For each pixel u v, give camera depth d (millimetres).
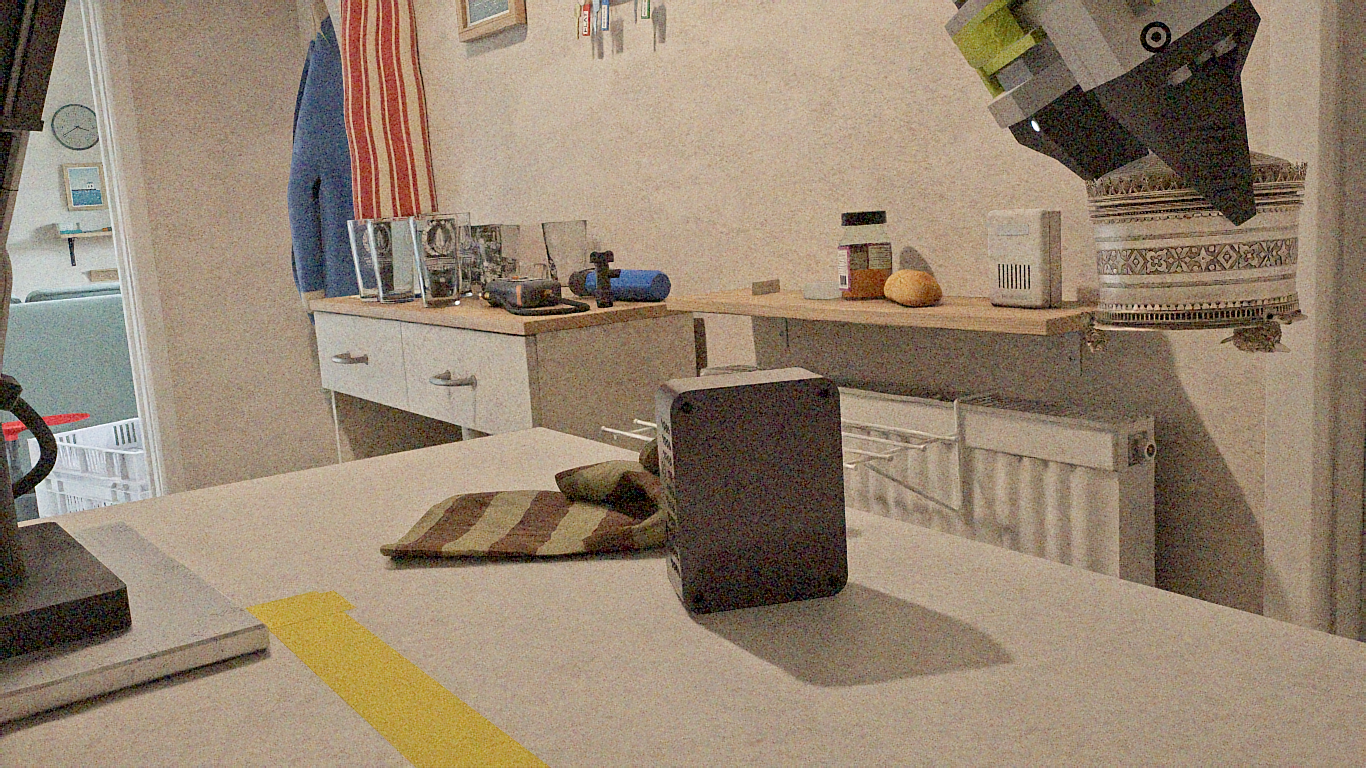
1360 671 357
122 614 438
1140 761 312
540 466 713
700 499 436
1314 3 1041
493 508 600
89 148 7000
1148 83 323
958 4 391
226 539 595
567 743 345
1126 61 322
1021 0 379
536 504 602
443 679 398
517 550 523
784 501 442
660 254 1955
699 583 440
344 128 2906
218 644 423
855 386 1504
